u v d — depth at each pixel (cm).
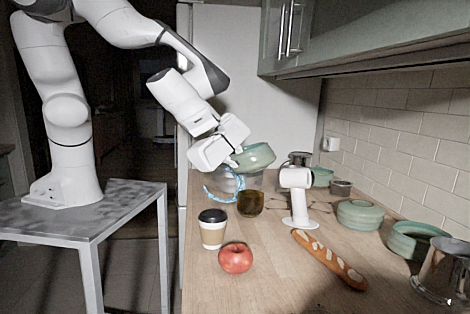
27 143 196.4
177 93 64.2
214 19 123.9
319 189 116.4
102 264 191.1
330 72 75.5
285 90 136.9
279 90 136.5
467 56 38.2
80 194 85.9
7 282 171.6
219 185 109.3
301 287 57.2
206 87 72.3
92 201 88.2
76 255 200.4
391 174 92.7
